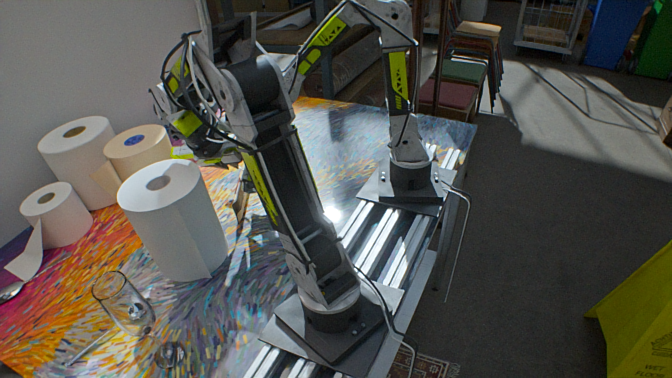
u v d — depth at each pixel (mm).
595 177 2357
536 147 2614
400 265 725
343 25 579
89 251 816
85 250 819
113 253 808
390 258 771
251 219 868
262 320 677
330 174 978
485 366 1487
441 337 1592
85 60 897
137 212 596
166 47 1125
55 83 847
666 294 1068
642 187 2279
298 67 630
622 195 2221
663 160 2510
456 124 1149
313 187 498
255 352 632
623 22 3419
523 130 2788
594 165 2456
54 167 814
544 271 1817
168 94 516
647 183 2310
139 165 773
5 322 677
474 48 2713
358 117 1193
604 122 2913
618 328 1343
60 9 801
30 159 849
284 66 3900
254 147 413
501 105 3095
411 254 736
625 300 1312
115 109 1037
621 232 1989
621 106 3148
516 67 3776
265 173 446
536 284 1763
